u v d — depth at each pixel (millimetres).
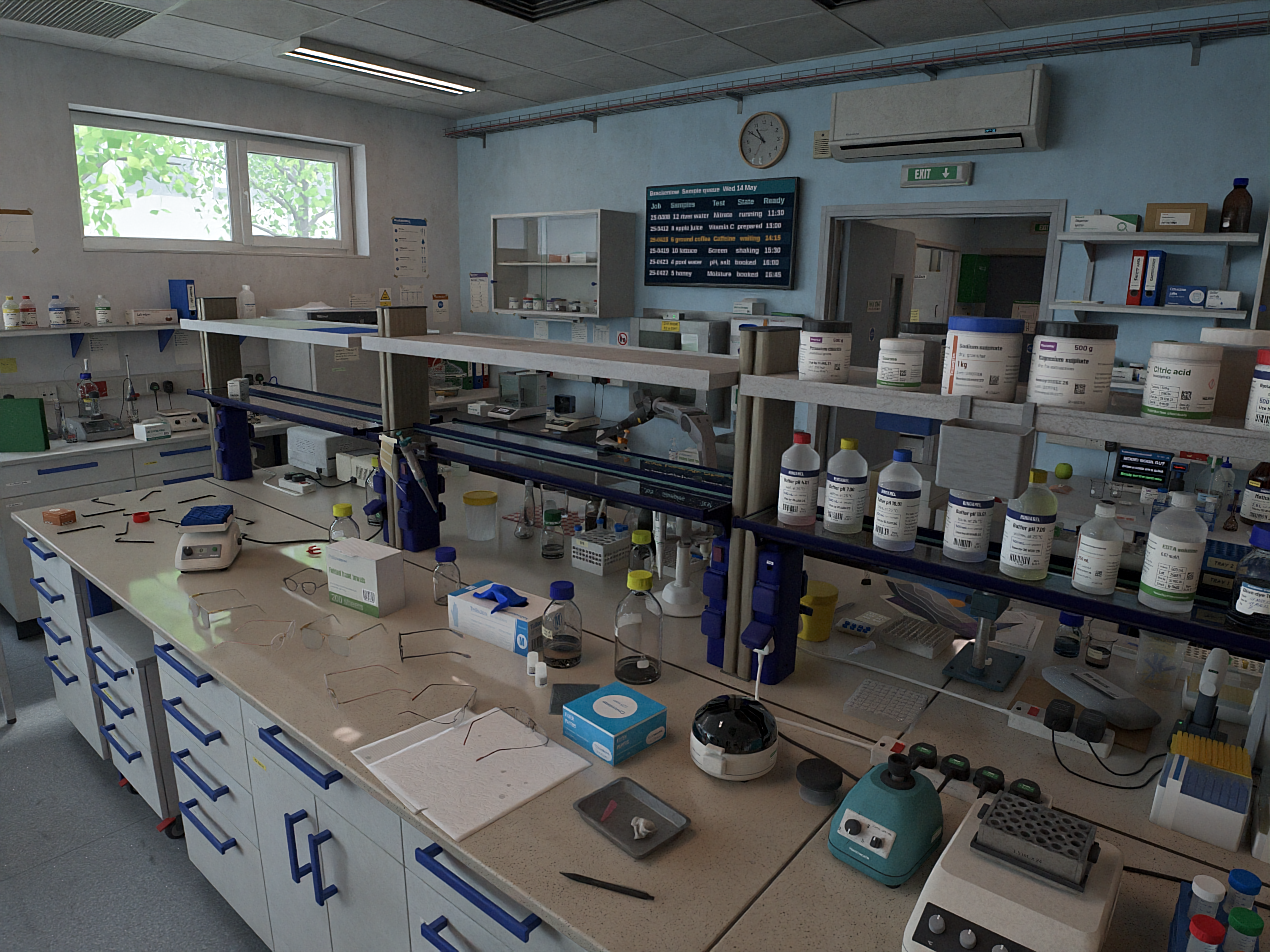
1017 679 1686
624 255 4958
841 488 1419
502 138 5604
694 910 1040
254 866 1823
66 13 3397
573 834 1184
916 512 1339
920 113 3586
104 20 3501
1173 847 1160
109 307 4110
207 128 4701
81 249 4133
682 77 4518
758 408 1534
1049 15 3254
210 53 4090
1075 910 922
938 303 6937
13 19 3436
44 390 4055
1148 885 1083
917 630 1877
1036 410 1130
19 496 3512
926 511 1440
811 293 4319
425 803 1242
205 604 1973
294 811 1607
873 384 1397
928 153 3682
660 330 4762
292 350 4764
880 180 3973
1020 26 3415
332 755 1363
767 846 1166
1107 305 3192
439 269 5984
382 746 1393
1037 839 981
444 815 1215
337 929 1581
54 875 2205
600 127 5036
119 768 2519
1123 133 3274
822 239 4215
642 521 2349
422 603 2023
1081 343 1097
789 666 1681
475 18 3546
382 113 5390
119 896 2145
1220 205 3103
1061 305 3302
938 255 7371
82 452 3666
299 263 5116
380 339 2130
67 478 3657
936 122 3549
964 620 1982
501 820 1210
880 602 2097
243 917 1947
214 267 4700
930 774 1305
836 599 1841
